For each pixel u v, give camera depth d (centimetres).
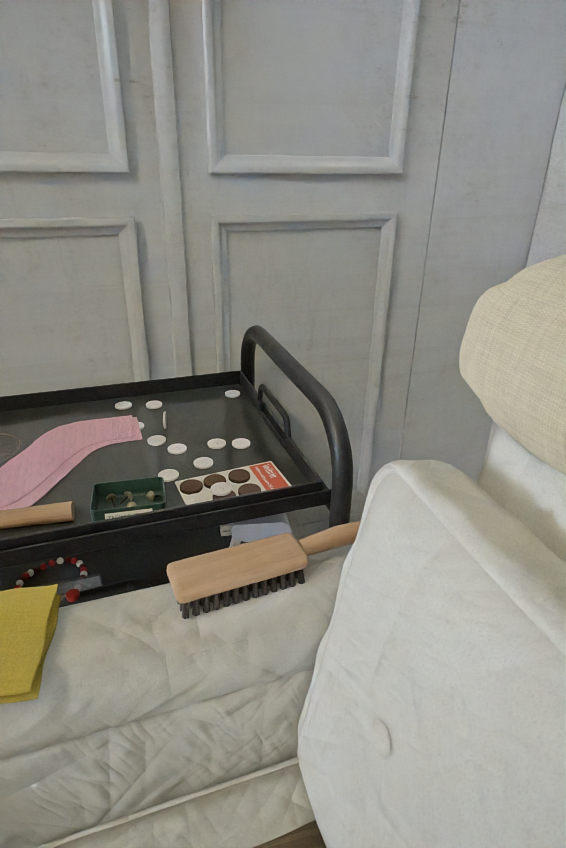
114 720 44.1
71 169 77.8
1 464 71.4
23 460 71.5
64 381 91.9
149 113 79.2
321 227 94.6
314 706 44.6
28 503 63.7
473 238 106.2
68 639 44.7
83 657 43.4
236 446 76.3
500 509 33.5
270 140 86.2
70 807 46.9
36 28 70.9
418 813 30.9
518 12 90.4
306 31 81.3
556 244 105.5
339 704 40.7
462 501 33.5
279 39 80.6
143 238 86.2
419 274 105.7
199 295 93.2
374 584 36.1
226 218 87.8
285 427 74.5
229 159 84.9
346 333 106.0
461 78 92.0
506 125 98.3
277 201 90.7
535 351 29.1
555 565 29.0
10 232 79.3
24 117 74.5
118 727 45.5
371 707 35.9
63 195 80.0
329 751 41.4
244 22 78.2
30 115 74.6
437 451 127.9
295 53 82.1
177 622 46.4
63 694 42.1
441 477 36.0
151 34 74.7
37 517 59.6
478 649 27.1
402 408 118.7
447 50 89.3
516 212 106.9
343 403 112.9
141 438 78.0
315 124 87.4
